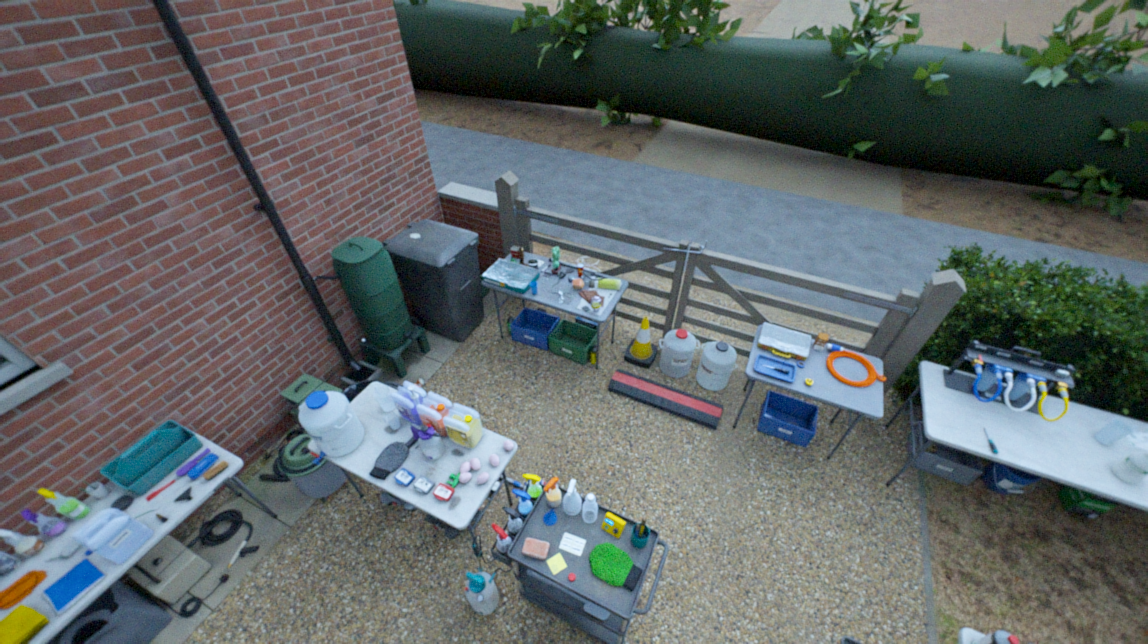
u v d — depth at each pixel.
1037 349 3.240
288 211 3.227
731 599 2.912
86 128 2.189
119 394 2.641
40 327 2.254
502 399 4.059
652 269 4.068
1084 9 5.945
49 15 1.980
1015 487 3.314
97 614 2.421
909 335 3.379
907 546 3.147
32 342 2.246
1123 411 3.088
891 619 2.830
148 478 2.613
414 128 4.047
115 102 2.253
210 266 2.876
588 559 2.320
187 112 2.526
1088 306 3.057
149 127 2.400
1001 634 1.972
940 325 3.672
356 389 3.555
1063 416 3.040
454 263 3.938
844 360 3.401
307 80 3.070
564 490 2.563
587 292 3.958
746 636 2.764
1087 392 3.278
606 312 3.786
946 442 2.905
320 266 3.606
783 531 3.219
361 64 3.393
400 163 4.026
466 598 2.910
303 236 3.392
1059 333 2.926
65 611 2.197
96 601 2.662
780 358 3.414
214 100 2.545
